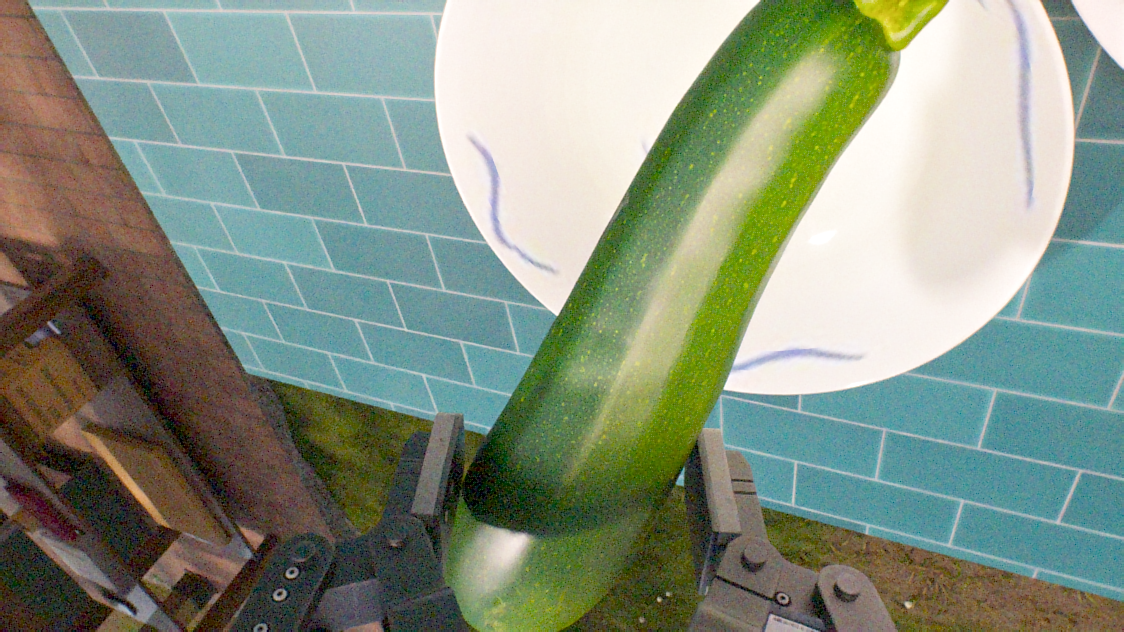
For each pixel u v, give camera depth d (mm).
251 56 435
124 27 463
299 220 515
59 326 2514
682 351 170
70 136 2030
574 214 369
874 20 145
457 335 527
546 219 366
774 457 474
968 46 250
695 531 192
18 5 1769
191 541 4017
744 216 158
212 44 442
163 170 542
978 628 1815
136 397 2660
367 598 164
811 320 343
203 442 3052
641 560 2255
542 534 187
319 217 505
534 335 493
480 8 292
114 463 3105
